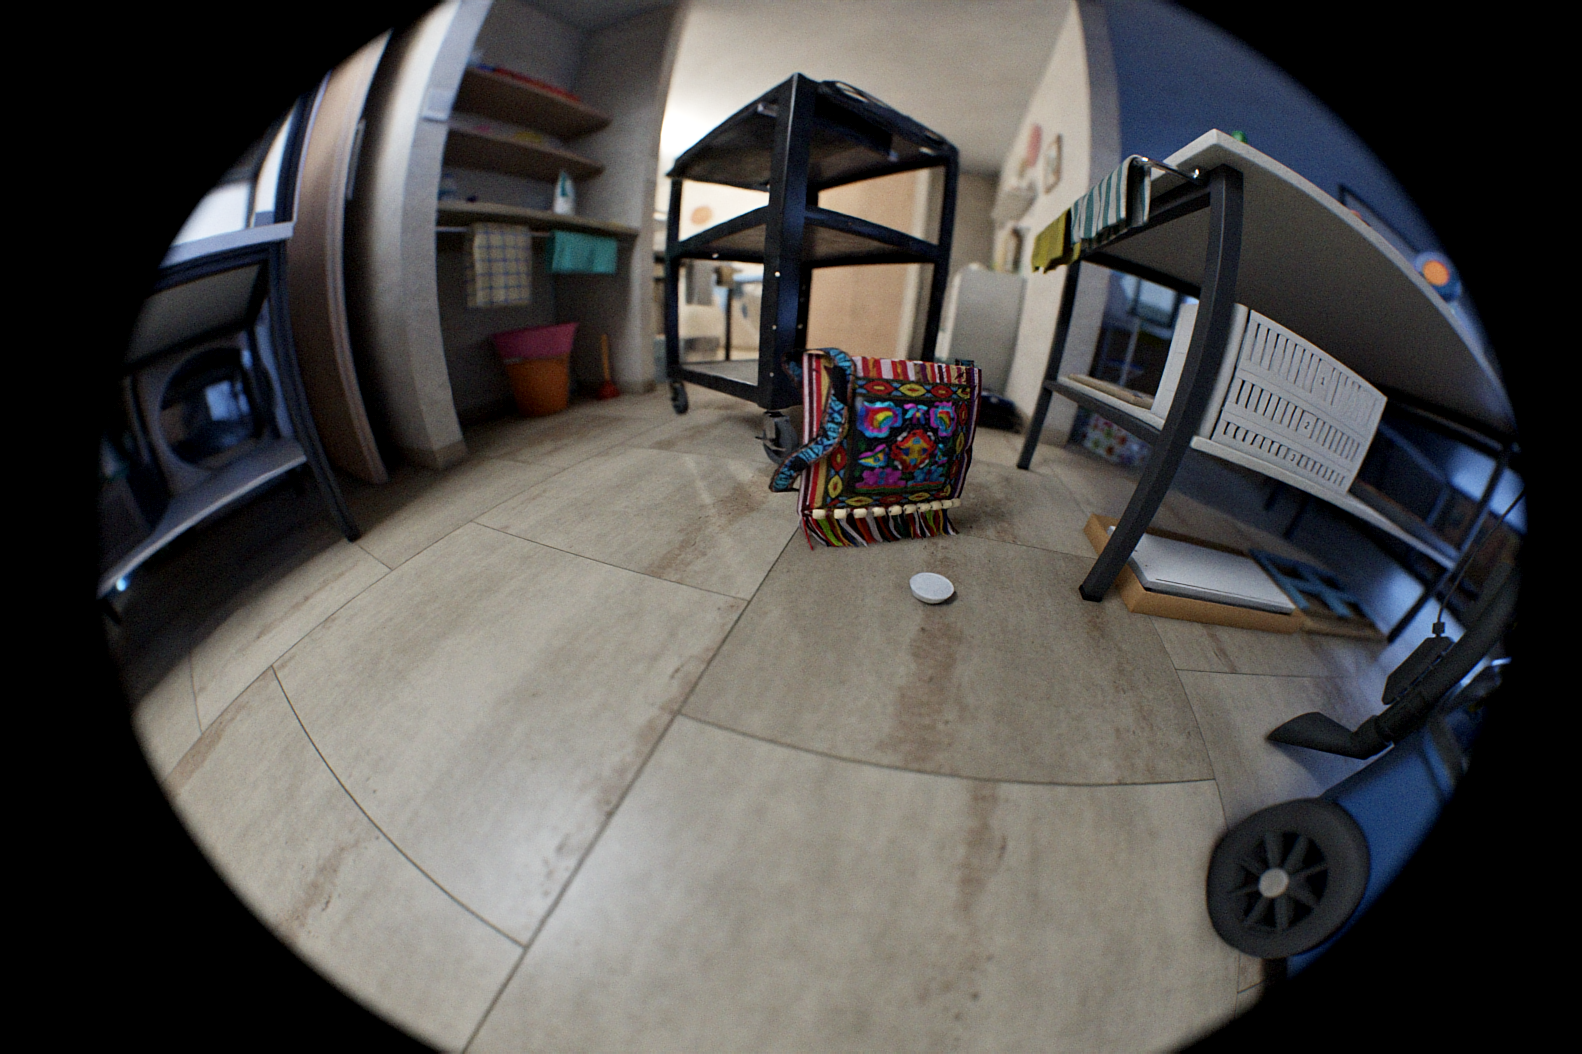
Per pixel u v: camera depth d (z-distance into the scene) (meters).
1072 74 0.456
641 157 0.951
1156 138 0.840
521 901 0.138
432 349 0.663
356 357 0.675
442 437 0.789
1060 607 0.508
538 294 1.319
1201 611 0.453
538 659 0.368
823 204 2.488
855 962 0.134
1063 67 0.477
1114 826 0.214
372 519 0.577
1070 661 0.414
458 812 0.189
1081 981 0.082
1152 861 0.168
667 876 0.192
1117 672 0.391
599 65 0.588
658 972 0.113
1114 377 2.711
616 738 0.302
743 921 0.165
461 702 0.293
